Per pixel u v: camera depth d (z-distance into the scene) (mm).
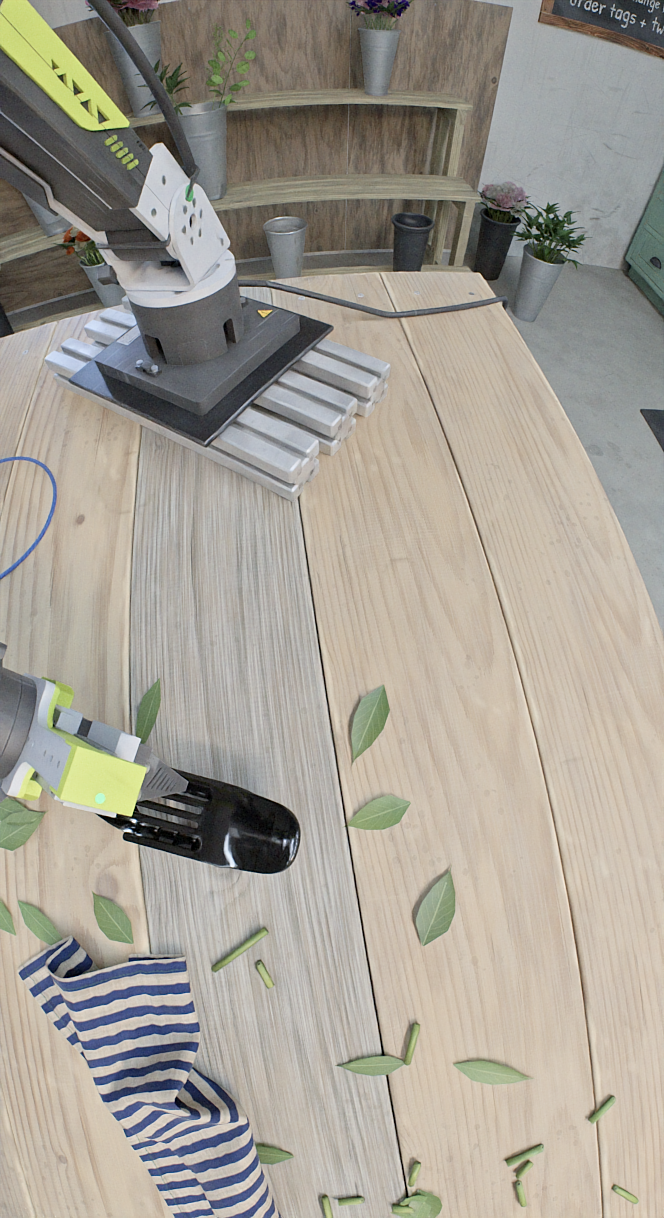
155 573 361
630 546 1428
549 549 374
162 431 406
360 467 401
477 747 315
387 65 1056
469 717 323
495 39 1085
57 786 159
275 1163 204
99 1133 206
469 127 1466
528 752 314
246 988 255
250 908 275
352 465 401
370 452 407
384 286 520
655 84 1160
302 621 348
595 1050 233
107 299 1385
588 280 2080
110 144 165
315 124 1429
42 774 172
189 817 270
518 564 368
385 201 1809
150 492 390
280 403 378
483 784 306
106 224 234
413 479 397
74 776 159
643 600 358
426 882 283
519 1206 187
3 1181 178
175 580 359
